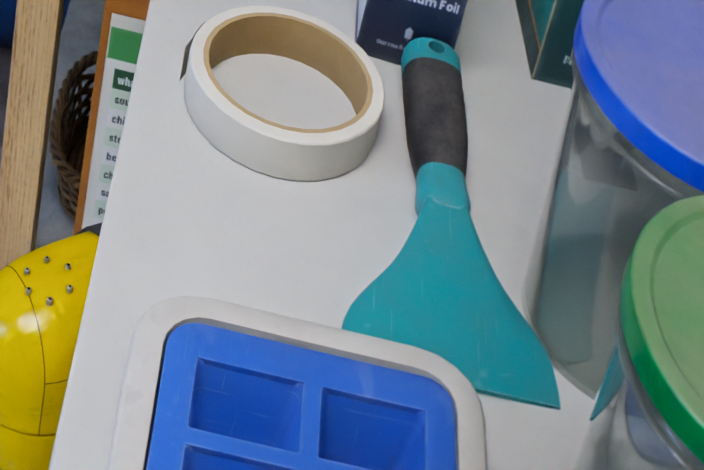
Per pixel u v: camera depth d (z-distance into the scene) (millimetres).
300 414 462
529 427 515
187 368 466
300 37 663
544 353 539
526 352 537
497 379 527
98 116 1240
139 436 444
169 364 466
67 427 490
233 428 481
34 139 1279
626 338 394
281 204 592
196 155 608
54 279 790
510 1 740
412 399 468
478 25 717
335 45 654
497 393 523
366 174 614
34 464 812
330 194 601
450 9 656
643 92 478
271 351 477
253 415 477
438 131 610
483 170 628
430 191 585
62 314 780
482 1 735
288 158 597
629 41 502
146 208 579
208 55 629
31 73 1243
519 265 583
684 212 428
